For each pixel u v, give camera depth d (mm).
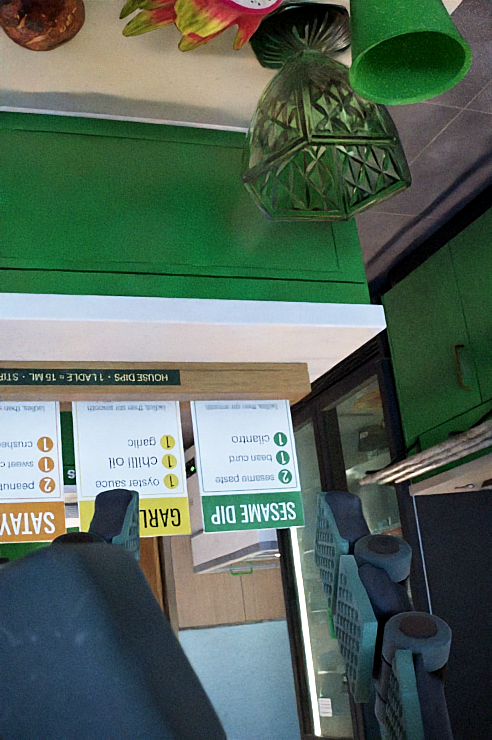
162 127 771
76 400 766
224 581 5562
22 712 59
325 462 3618
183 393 780
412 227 2944
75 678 59
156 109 755
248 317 718
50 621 60
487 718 2832
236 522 781
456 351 2724
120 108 747
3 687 59
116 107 745
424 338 2963
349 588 214
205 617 5434
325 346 793
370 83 591
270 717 5346
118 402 785
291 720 5382
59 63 677
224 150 784
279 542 4045
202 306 707
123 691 59
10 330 672
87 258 698
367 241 3016
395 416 3147
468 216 2808
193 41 543
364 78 588
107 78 704
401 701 169
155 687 63
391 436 3124
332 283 771
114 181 734
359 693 201
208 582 5525
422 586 2937
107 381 758
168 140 766
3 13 561
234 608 5518
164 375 778
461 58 563
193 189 757
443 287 2858
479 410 2657
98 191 725
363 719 3241
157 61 690
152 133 765
